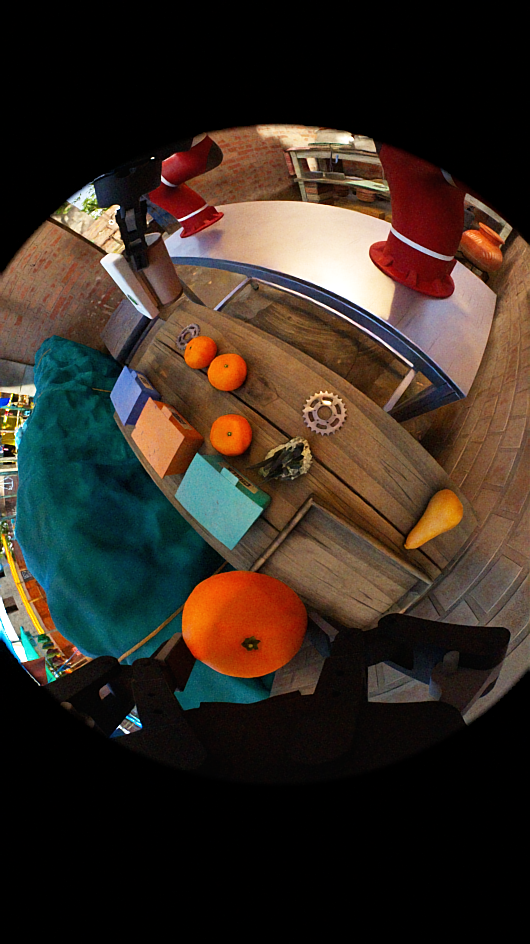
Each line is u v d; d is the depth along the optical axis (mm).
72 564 182
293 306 1008
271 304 1044
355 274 227
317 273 244
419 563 251
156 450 293
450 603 187
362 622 267
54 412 364
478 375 511
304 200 796
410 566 224
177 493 283
